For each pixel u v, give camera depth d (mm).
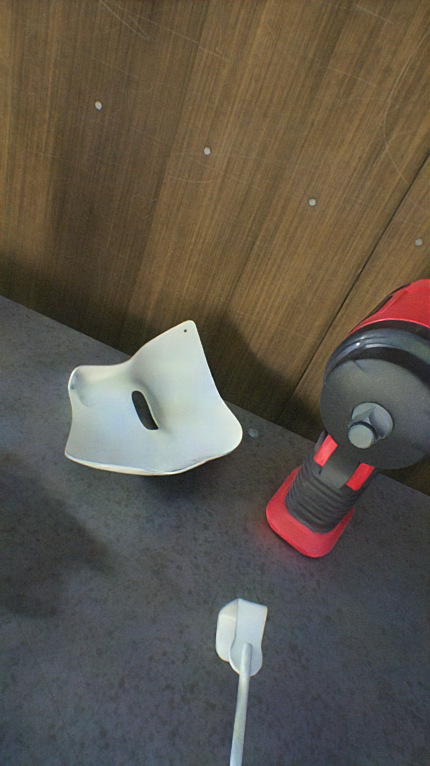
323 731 374
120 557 412
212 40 478
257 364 642
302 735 368
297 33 465
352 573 466
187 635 388
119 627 378
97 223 601
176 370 543
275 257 564
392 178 503
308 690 389
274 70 482
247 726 362
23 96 553
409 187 499
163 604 398
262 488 499
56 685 345
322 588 447
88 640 367
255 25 467
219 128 515
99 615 380
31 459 447
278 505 466
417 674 423
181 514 454
